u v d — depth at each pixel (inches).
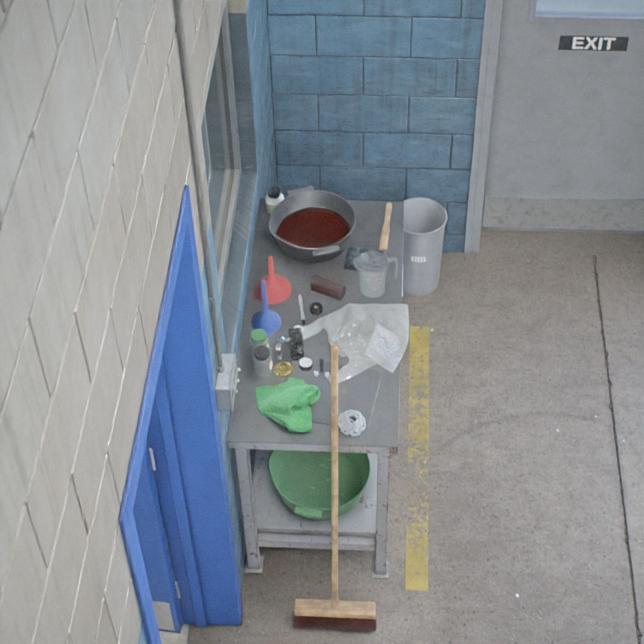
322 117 227.15
